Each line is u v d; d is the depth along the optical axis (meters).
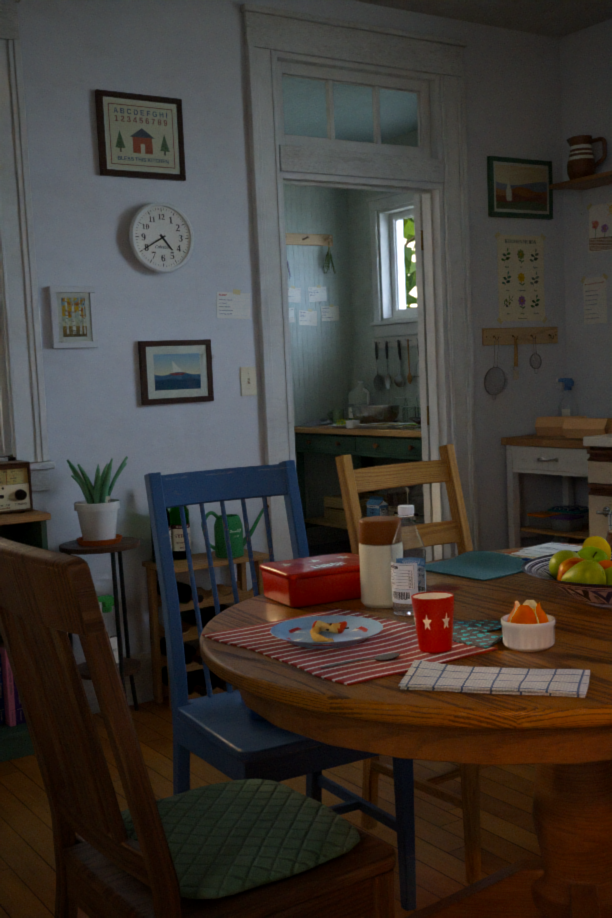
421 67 4.710
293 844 1.698
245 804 1.870
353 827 1.770
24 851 2.871
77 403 3.943
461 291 4.902
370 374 7.653
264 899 1.594
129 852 1.567
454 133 4.834
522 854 2.721
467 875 2.582
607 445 4.287
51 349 3.879
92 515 3.740
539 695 1.556
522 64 5.062
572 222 5.212
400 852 2.463
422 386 5.029
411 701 1.553
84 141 3.911
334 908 1.670
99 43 3.925
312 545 7.665
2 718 3.656
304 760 2.306
